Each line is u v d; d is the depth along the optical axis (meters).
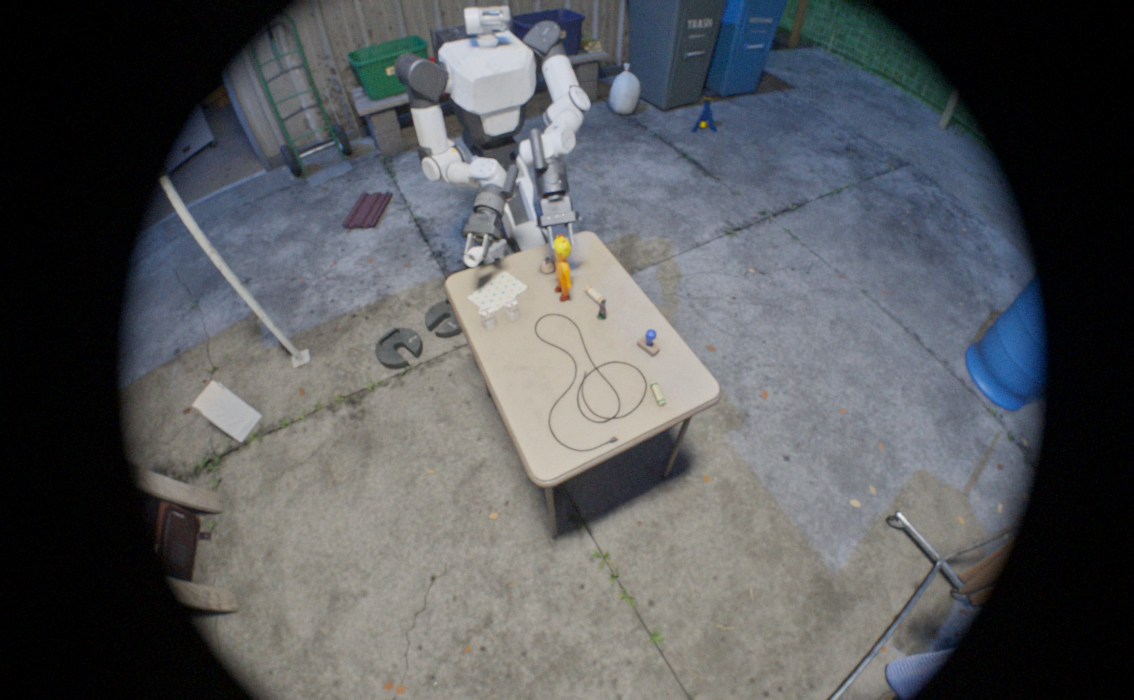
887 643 1.293
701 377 1.088
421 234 2.532
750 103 3.760
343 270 2.350
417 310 2.170
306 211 2.703
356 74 2.921
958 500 1.588
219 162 3.231
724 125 3.445
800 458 1.716
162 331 2.091
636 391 1.062
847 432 1.784
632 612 1.388
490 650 1.313
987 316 2.223
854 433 1.781
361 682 1.232
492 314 1.135
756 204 2.757
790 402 1.872
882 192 2.939
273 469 1.653
